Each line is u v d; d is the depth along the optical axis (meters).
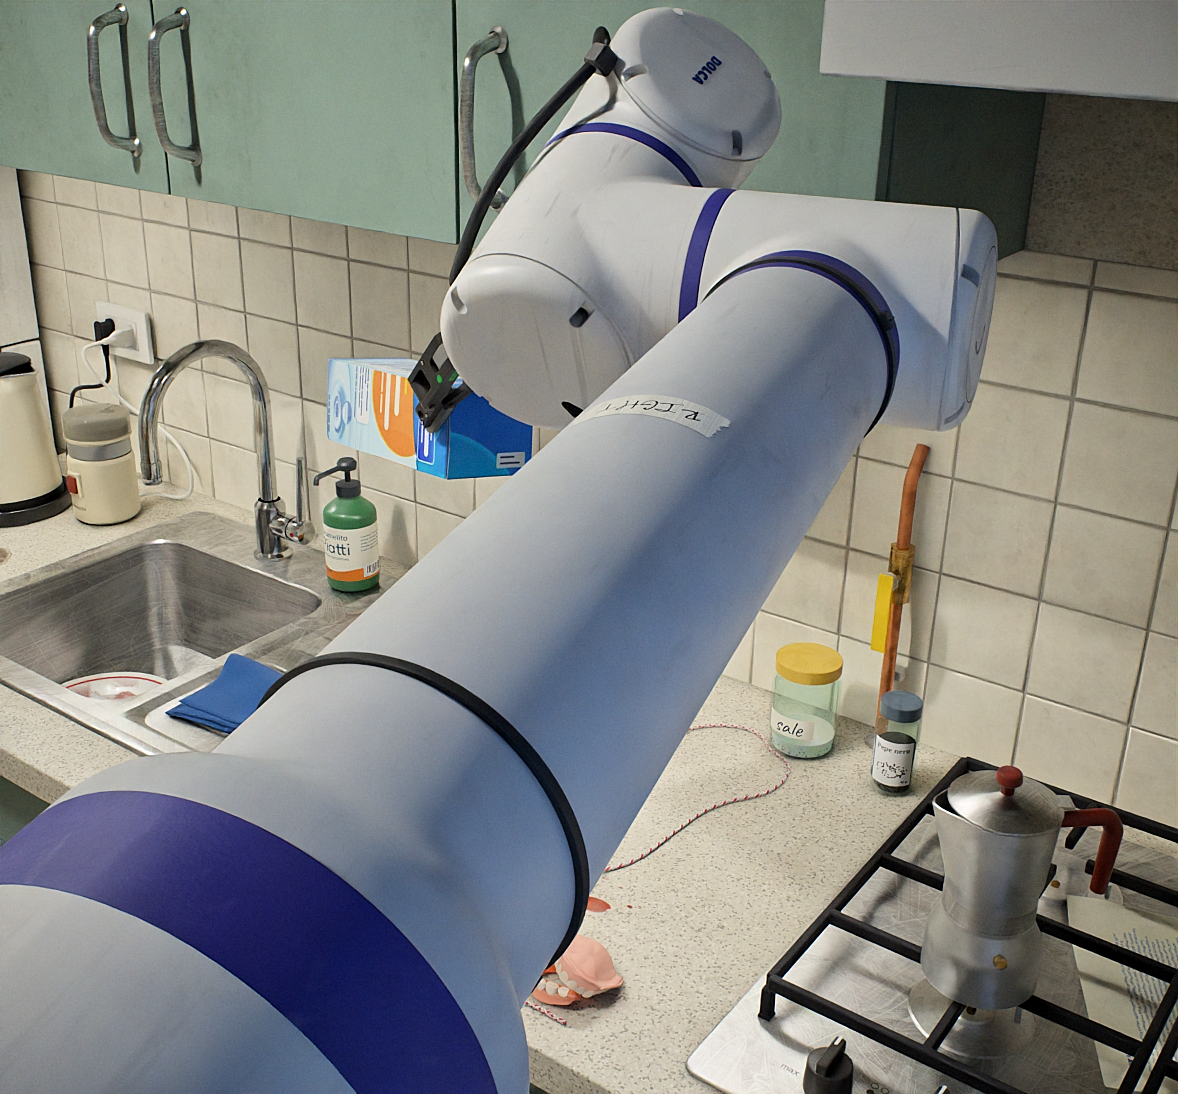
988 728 1.419
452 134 1.171
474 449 0.957
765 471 0.425
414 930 0.230
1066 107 1.189
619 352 0.628
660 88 0.689
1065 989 1.116
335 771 0.263
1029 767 1.405
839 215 0.606
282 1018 0.207
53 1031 0.192
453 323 0.648
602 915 1.199
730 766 1.422
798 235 0.600
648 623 0.343
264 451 1.814
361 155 1.240
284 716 0.283
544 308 0.618
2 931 0.208
